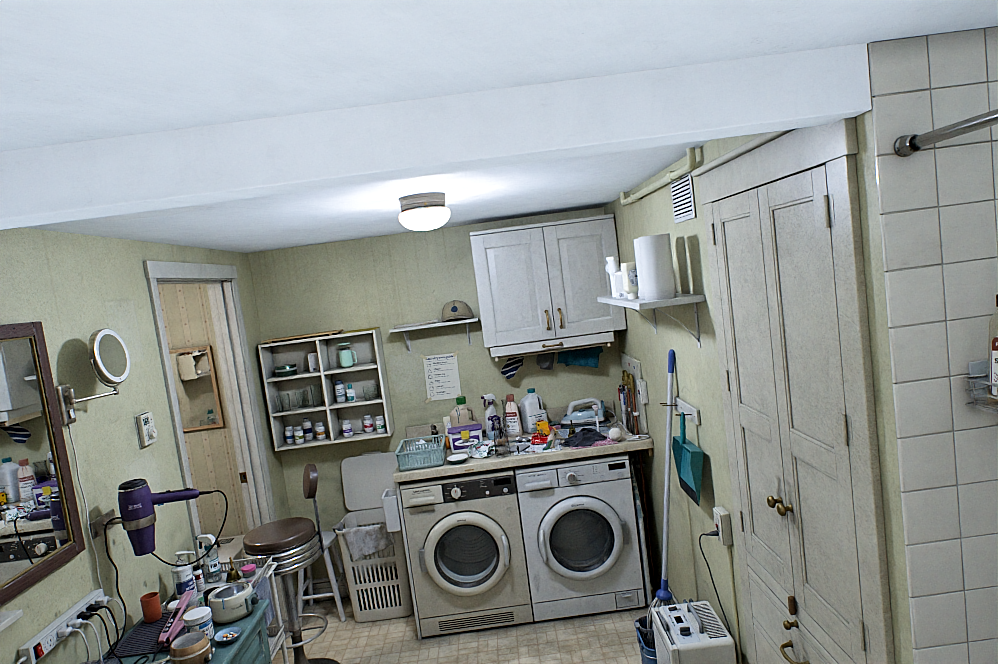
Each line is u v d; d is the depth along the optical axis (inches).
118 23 29.14
